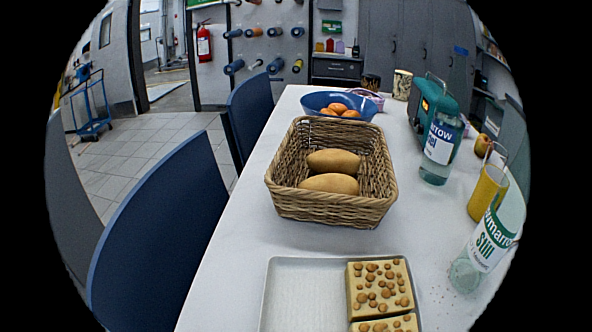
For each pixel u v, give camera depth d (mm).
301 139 540
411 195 410
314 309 242
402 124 683
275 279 277
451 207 374
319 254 314
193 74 2530
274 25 2114
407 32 1556
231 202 402
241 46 2280
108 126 2512
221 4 2031
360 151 542
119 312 176
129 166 1816
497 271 222
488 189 295
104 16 1834
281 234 345
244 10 2041
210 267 292
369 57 1758
